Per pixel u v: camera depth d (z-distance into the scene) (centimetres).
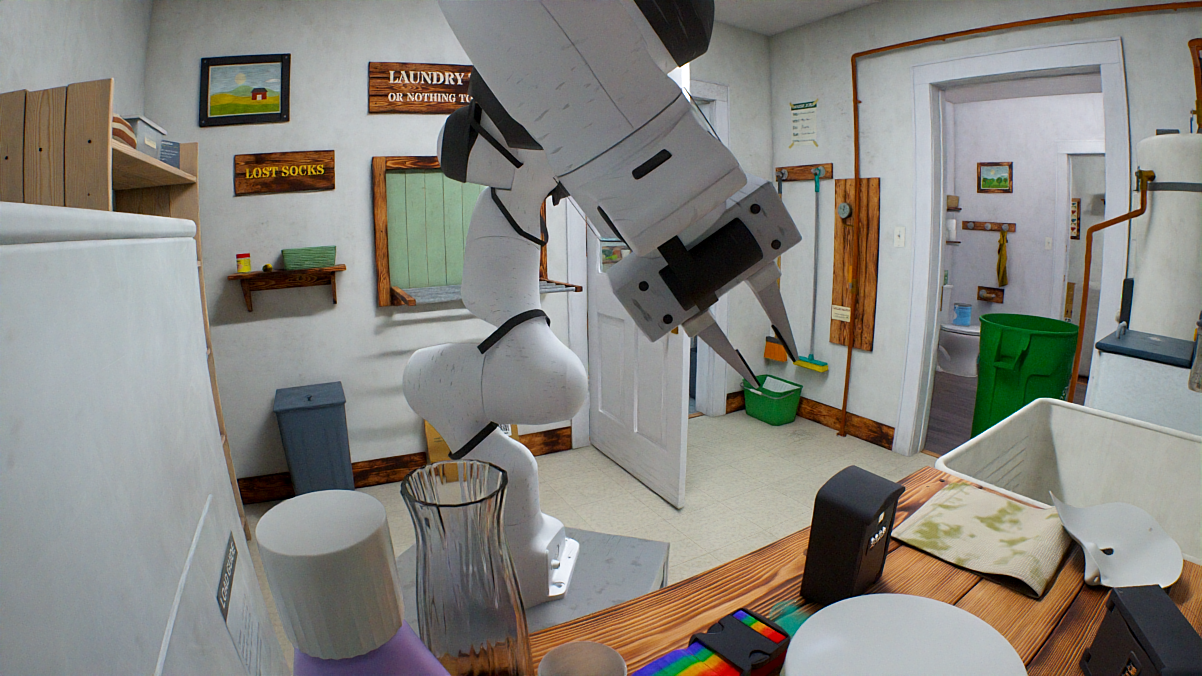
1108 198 167.8
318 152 220.8
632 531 220.0
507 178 71.6
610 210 25.3
